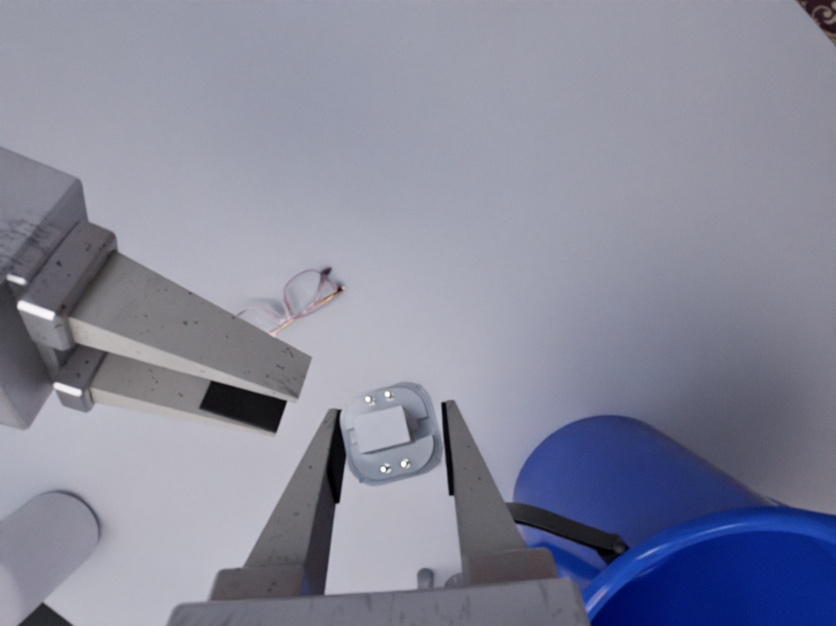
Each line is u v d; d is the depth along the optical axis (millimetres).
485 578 119
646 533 340
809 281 551
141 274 158
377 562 598
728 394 570
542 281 550
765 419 574
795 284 551
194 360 157
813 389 570
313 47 513
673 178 534
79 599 605
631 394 569
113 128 523
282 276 547
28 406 181
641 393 569
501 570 121
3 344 146
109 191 533
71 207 155
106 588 602
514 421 573
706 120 525
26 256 139
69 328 146
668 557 589
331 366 562
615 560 315
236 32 510
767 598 457
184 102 520
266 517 589
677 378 567
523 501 530
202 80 517
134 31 509
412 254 545
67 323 143
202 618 102
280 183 533
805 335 560
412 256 545
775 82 520
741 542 499
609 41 513
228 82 517
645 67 517
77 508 566
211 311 167
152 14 507
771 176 534
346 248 543
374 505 587
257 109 521
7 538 484
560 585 103
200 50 512
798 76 519
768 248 545
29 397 179
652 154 530
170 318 158
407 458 174
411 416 178
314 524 144
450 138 527
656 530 337
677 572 567
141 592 603
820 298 554
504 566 121
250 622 100
